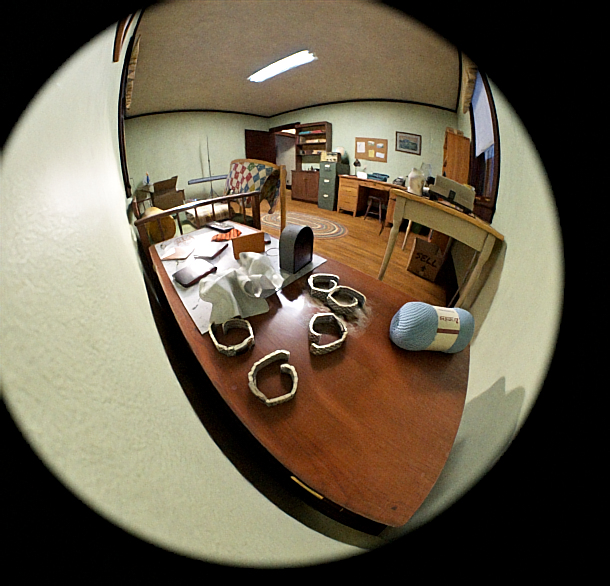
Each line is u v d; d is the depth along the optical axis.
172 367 0.299
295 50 0.900
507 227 0.249
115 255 0.234
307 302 0.362
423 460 0.071
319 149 3.378
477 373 0.245
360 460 0.109
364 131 2.435
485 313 0.359
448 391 0.142
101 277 0.136
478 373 0.239
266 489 0.139
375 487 0.068
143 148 2.441
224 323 0.290
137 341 0.175
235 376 0.229
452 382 0.151
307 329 0.302
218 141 3.471
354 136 2.650
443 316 0.190
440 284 1.174
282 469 0.358
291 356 0.257
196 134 3.039
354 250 1.752
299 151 3.695
